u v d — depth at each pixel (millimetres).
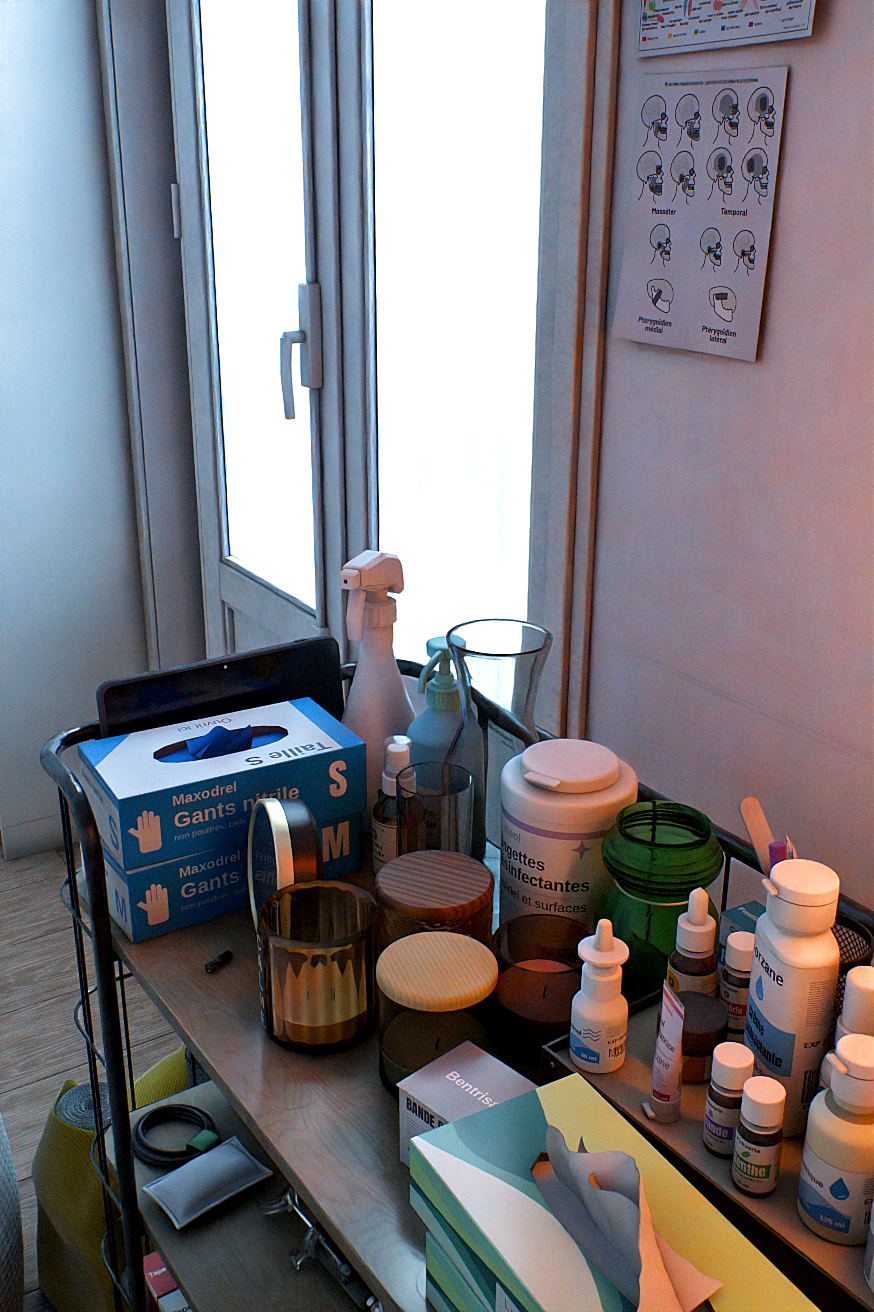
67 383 2333
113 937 1077
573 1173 675
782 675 1137
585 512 1311
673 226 1142
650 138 1145
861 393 1009
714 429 1151
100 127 2232
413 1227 782
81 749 1112
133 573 2513
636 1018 879
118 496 2449
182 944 1066
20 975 2188
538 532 1384
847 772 1094
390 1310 736
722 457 1149
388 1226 782
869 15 940
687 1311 612
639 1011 886
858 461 1024
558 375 1292
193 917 1090
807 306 1038
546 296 1297
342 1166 829
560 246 1252
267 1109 879
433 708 1167
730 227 1086
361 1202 800
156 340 2358
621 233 1205
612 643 1332
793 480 1084
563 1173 695
